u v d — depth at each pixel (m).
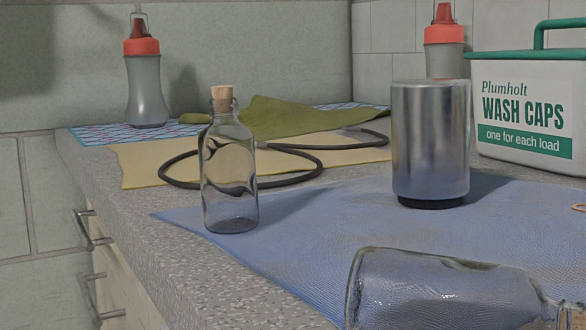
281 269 0.354
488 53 0.625
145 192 0.568
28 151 1.080
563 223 0.419
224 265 0.368
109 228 0.573
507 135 0.619
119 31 1.114
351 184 0.557
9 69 1.048
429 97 0.442
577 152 0.539
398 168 0.469
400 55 1.163
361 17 1.270
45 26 1.061
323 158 0.693
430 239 0.397
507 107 0.612
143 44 0.991
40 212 1.104
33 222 1.104
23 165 1.083
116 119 1.136
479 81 0.646
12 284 1.103
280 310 0.303
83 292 0.897
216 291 0.330
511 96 0.604
